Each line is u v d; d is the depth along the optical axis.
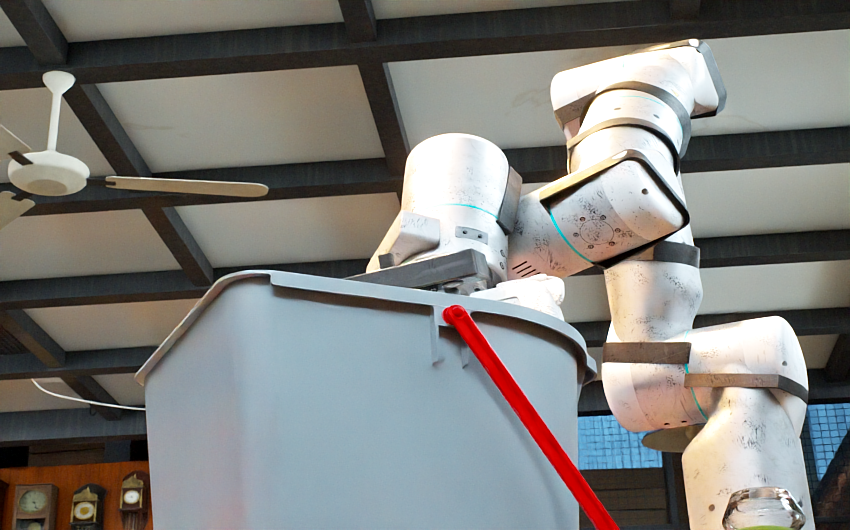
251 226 6.112
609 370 1.630
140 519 8.817
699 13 4.539
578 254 1.386
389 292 1.092
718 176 5.781
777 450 1.527
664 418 1.619
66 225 6.058
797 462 1.537
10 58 4.733
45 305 6.588
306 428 1.028
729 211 6.090
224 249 6.327
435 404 1.077
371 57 4.670
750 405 1.544
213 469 1.076
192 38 4.696
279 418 1.024
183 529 1.133
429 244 1.289
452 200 1.336
